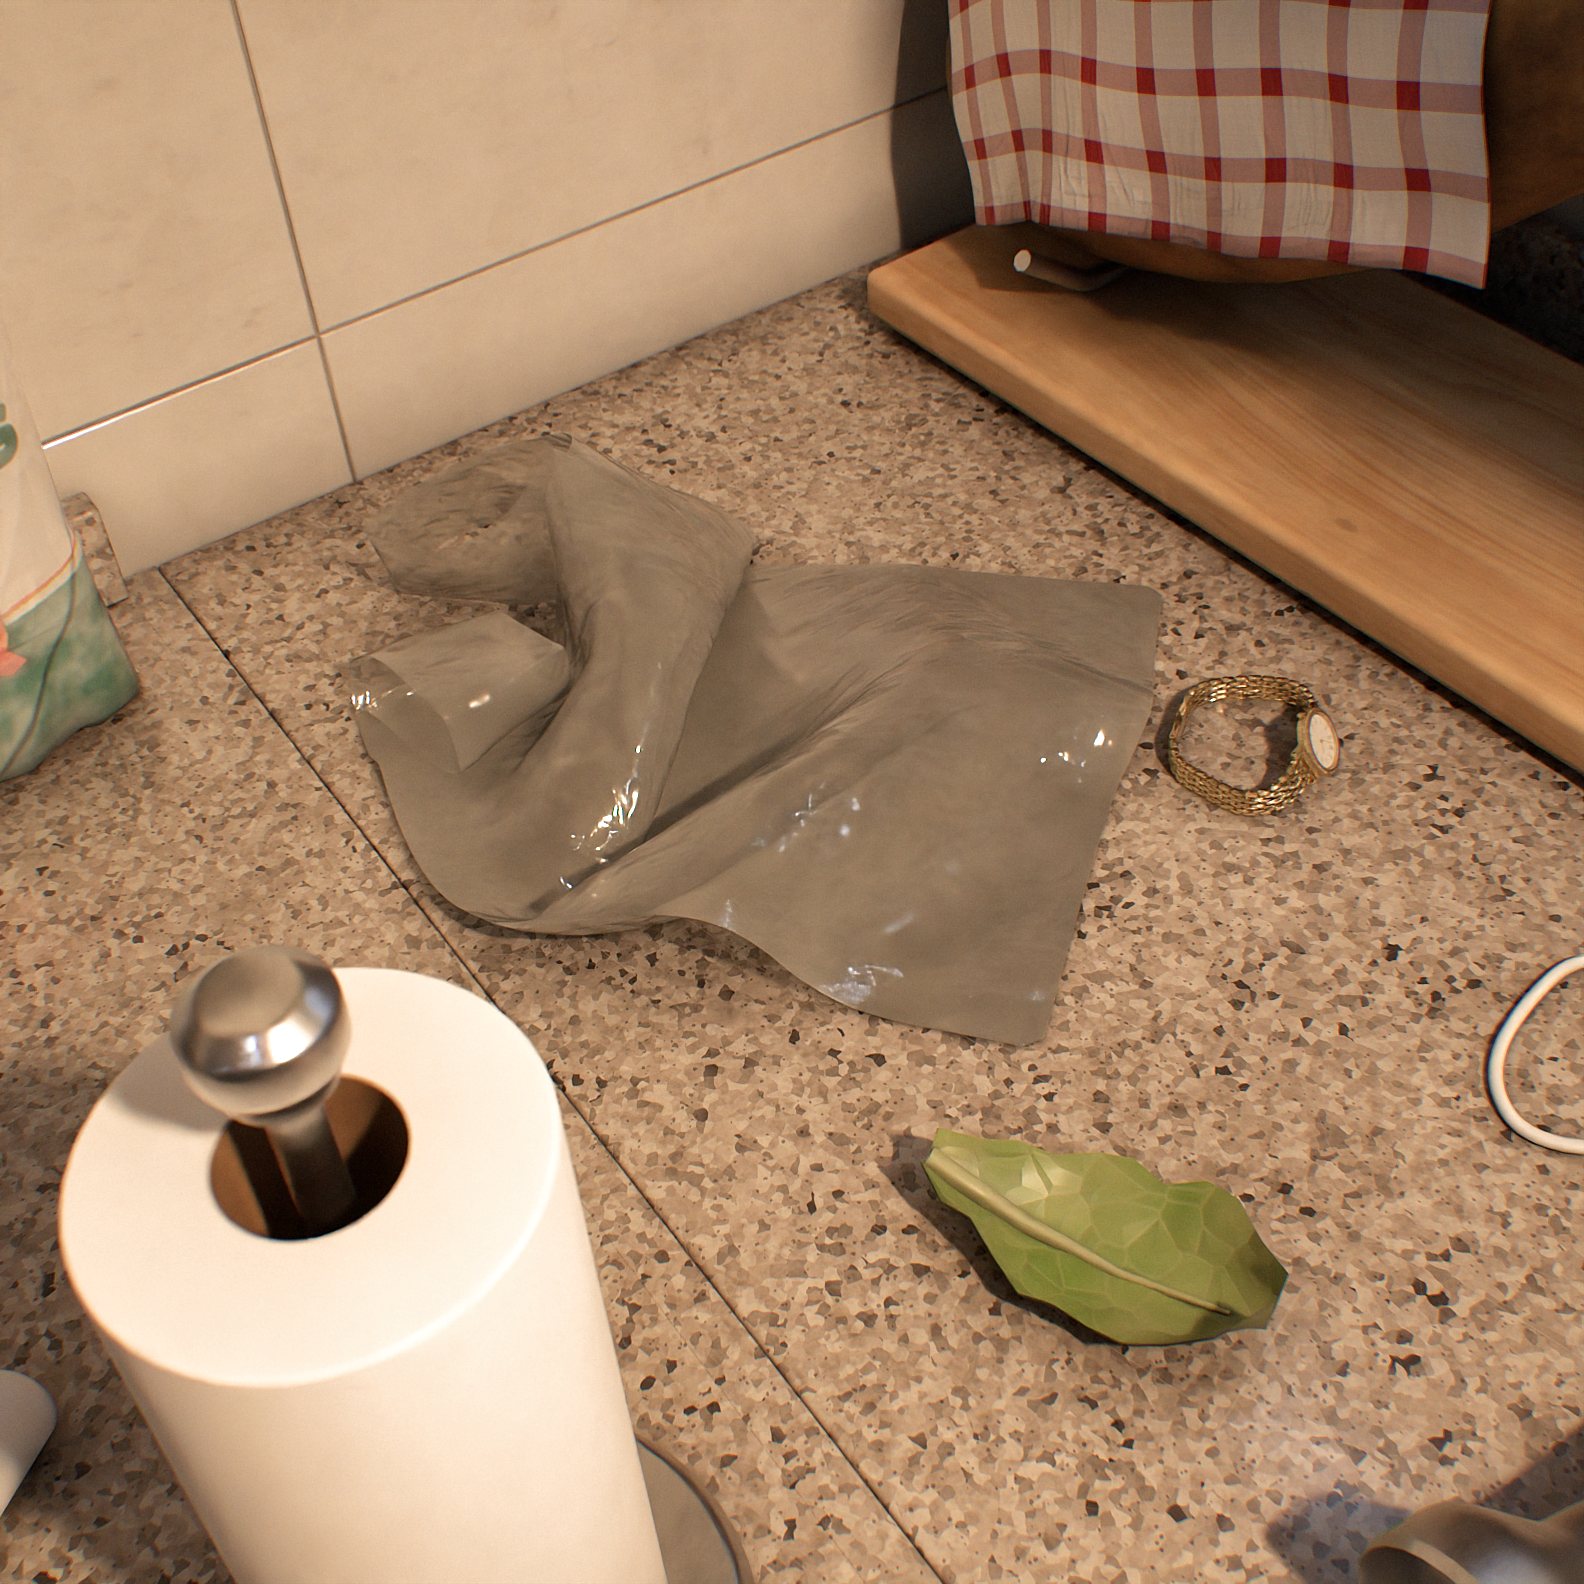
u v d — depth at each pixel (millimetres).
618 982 751
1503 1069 696
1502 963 728
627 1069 722
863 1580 587
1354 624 843
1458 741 807
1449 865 762
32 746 842
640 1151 697
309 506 972
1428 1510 536
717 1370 637
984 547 914
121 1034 750
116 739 865
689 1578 578
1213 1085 699
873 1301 650
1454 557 836
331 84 866
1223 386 932
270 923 784
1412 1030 710
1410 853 767
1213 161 831
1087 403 931
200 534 954
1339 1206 662
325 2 845
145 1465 628
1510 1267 642
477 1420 409
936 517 931
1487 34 722
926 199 1091
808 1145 694
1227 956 739
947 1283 653
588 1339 442
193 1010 375
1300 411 914
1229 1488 598
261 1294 390
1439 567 832
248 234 883
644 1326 650
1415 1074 697
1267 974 732
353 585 927
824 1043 724
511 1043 429
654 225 1001
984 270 1016
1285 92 789
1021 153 934
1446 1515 528
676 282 1028
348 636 902
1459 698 824
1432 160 755
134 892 801
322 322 927
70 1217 406
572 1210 423
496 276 966
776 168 1023
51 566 808
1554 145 733
